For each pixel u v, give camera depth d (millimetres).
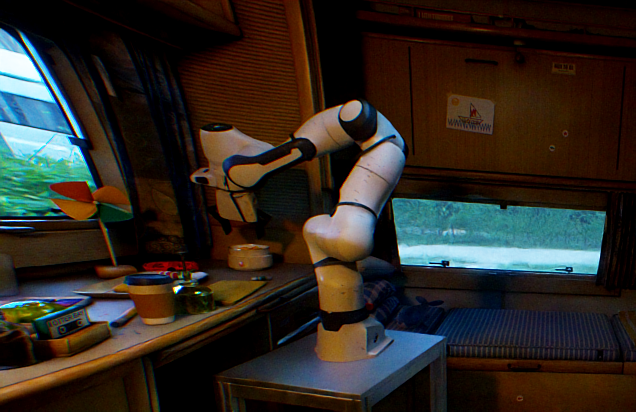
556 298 2849
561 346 2237
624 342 2343
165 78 1694
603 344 2270
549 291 2805
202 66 1754
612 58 2365
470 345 2187
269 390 1283
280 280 1649
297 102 1792
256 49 1745
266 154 1465
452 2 2413
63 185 1462
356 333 1430
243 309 1378
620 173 2510
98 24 1564
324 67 2283
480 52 2314
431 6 2411
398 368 1403
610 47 2341
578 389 2253
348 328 1418
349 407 1255
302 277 1707
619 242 2687
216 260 1858
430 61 2308
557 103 2399
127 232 1661
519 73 2351
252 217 1669
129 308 1297
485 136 2413
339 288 1381
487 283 2764
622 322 2591
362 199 1365
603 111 2425
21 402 943
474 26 2226
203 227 1854
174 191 1669
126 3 1578
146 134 1619
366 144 1413
